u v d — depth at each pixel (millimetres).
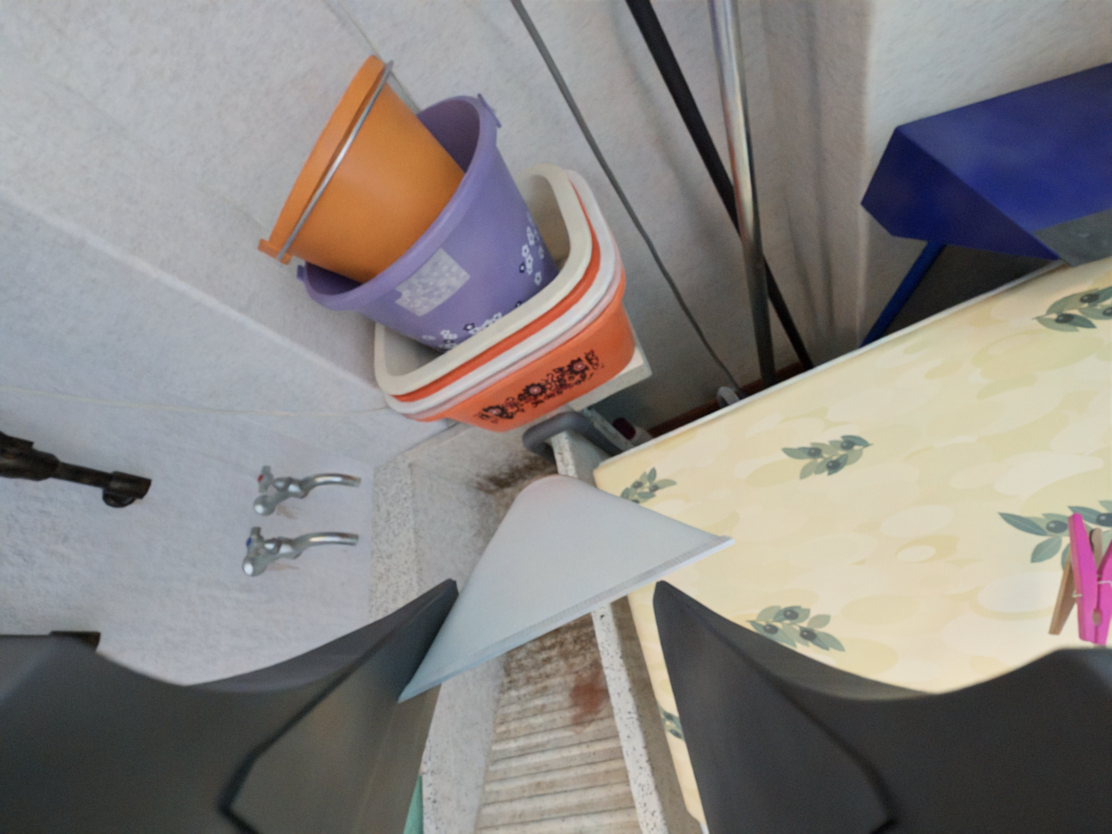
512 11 517
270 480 618
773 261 923
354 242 453
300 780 59
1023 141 399
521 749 656
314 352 639
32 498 472
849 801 51
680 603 112
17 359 511
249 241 625
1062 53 448
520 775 622
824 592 389
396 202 443
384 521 825
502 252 490
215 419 675
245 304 573
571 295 506
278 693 55
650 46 507
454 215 413
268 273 630
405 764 97
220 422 680
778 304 820
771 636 397
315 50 512
